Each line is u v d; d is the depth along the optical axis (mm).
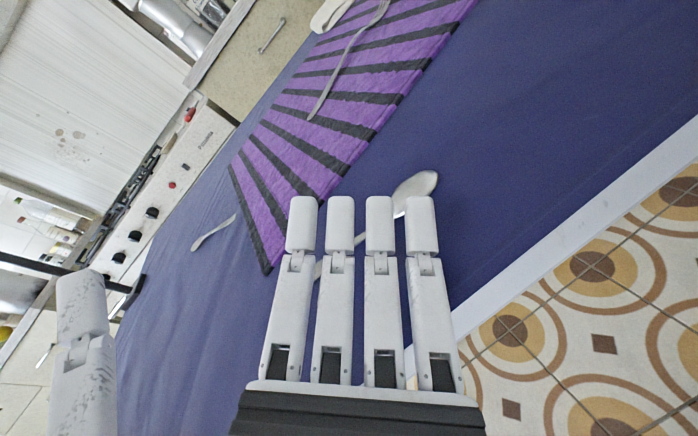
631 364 535
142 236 918
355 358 142
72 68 1024
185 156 828
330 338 103
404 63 248
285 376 98
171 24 844
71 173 1201
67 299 107
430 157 174
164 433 236
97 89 1079
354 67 329
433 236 124
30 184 1173
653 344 528
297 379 100
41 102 1046
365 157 226
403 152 195
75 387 90
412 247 124
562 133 124
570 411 561
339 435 73
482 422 74
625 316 571
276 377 97
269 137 440
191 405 228
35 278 1011
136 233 889
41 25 941
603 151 109
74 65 1021
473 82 180
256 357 199
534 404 602
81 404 87
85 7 952
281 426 75
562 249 120
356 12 439
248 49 722
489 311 132
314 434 74
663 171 109
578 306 629
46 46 971
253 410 80
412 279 116
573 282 656
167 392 269
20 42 946
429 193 157
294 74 532
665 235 587
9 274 961
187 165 842
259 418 79
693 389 475
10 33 924
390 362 99
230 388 202
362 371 135
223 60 717
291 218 134
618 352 554
